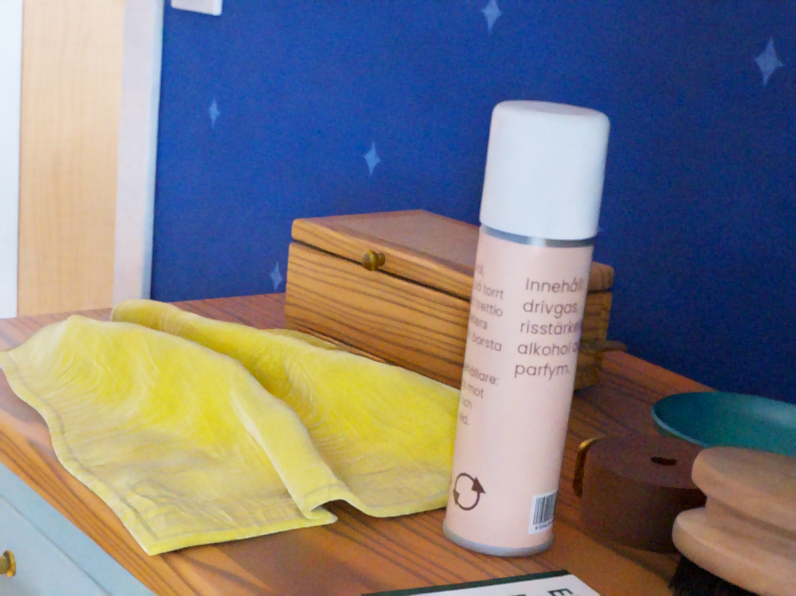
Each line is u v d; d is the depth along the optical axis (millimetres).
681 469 682
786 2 850
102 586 727
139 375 776
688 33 918
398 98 1180
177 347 760
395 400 751
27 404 795
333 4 1231
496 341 621
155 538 635
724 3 889
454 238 895
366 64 1207
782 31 857
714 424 820
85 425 760
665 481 666
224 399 737
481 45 1085
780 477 600
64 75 2485
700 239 943
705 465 607
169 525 643
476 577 634
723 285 934
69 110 2516
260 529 654
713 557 603
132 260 1588
